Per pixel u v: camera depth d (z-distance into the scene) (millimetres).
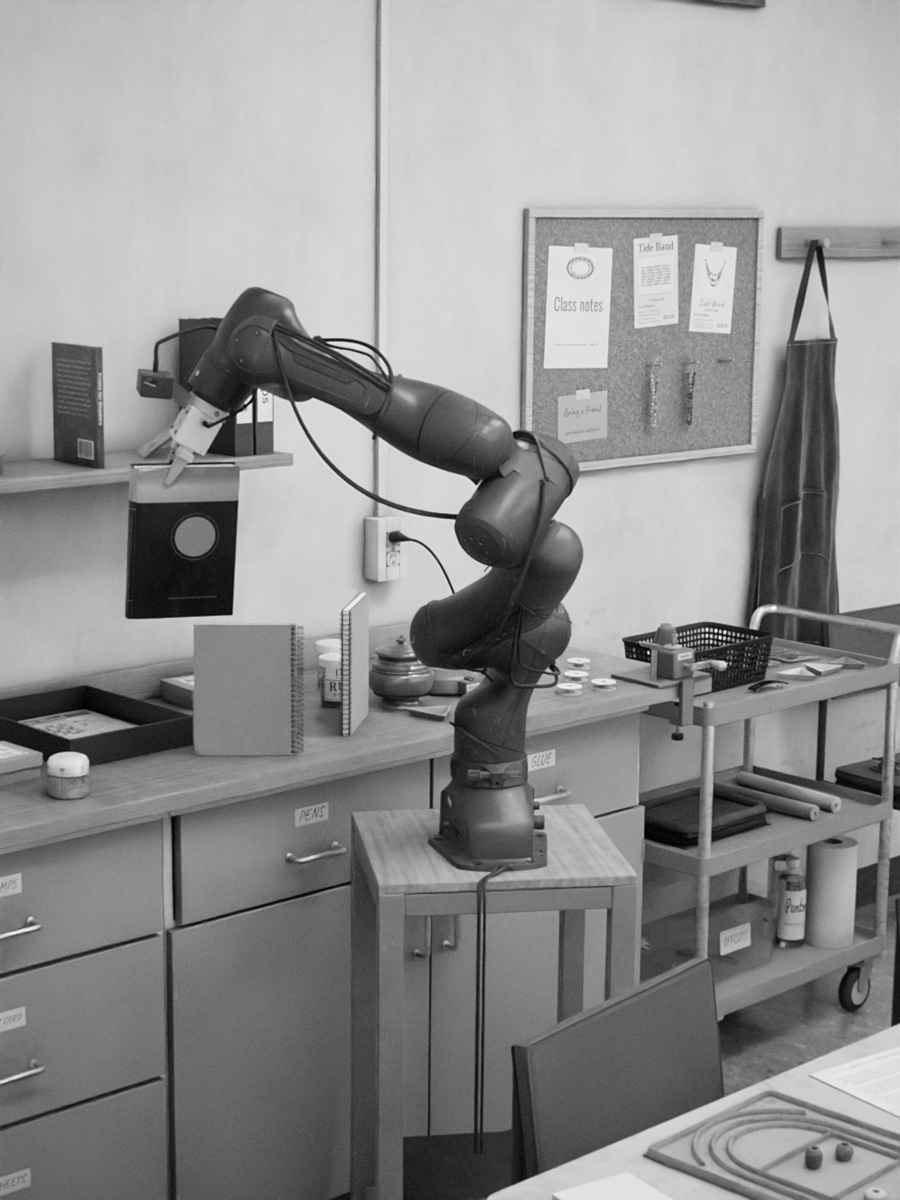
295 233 4037
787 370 5011
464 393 4388
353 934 3565
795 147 4989
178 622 3981
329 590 4218
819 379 5098
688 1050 2767
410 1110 3828
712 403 4898
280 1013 3586
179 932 3417
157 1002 3408
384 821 3508
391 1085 3249
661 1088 2719
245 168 3938
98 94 3705
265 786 3452
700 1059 2788
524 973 3980
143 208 3801
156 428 3886
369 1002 3590
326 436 4158
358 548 4254
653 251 4692
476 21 4268
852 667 4775
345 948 3666
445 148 4260
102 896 3307
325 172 4065
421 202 4238
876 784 5035
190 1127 3489
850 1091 2586
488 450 2997
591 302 4583
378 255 4171
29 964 3232
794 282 5055
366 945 3571
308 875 3587
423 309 4281
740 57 4816
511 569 3075
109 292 3777
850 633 5152
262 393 3794
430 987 3821
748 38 4825
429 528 4375
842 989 4827
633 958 3271
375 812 3558
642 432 4752
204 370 3180
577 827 3487
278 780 3469
